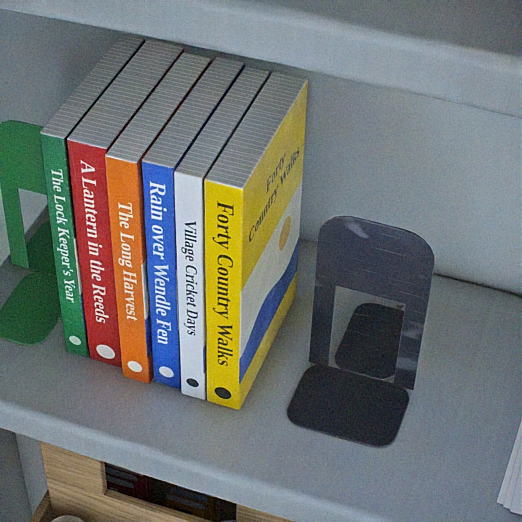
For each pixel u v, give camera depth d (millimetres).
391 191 812
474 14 490
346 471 712
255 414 744
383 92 762
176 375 750
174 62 717
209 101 684
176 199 648
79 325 757
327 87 775
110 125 665
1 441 1144
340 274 716
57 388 757
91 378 764
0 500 1174
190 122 668
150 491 1029
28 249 851
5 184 789
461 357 782
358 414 743
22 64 855
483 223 801
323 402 750
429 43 474
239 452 722
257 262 695
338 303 817
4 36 843
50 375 765
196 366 732
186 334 716
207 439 729
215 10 497
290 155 707
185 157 645
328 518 699
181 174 635
